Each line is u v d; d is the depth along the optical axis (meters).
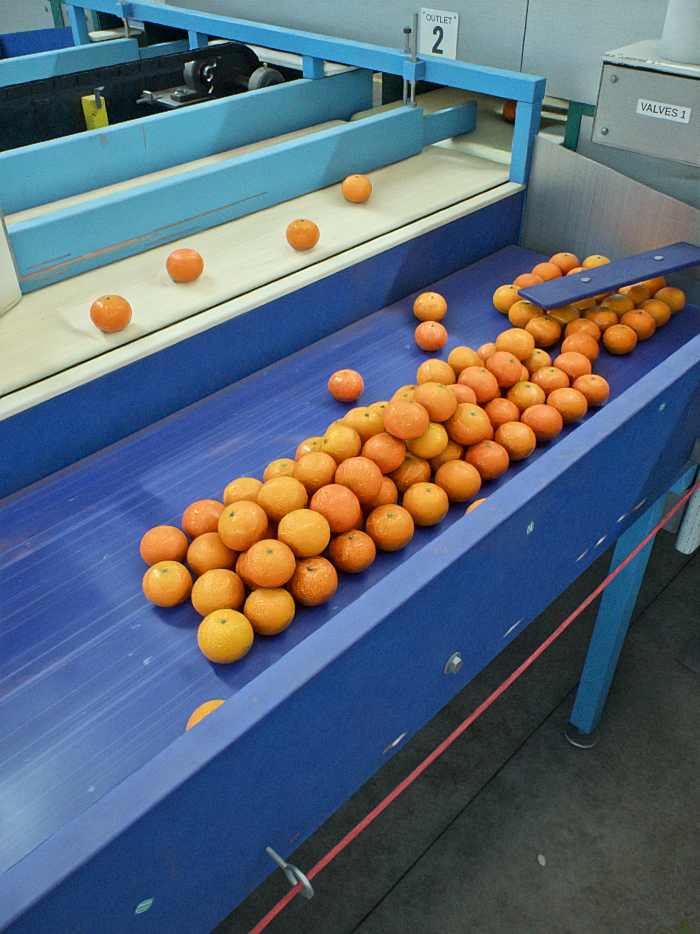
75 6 2.448
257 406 1.225
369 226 1.463
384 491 1.001
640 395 1.041
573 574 1.124
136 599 0.920
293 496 0.936
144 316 1.199
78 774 0.750
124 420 1.160
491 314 1.451
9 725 0.792
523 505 0.879
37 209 1.540
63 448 1.104
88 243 1.290
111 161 1.625
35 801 0.729
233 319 1.229
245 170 1.452
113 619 0.897
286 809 0.785
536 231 1.683
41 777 0.748
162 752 0.644
